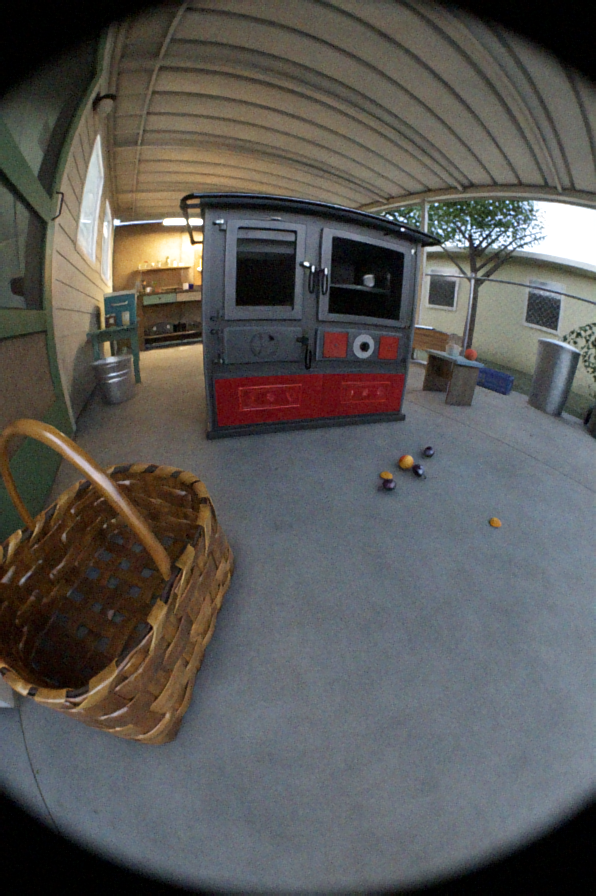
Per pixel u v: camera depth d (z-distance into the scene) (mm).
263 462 853
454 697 241
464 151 1102
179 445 926
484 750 137
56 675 190
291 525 610
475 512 647
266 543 555
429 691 261
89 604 340
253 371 919
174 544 517
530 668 239
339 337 950
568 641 249
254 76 541
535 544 510
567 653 228
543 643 272
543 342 1550
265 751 188
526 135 512
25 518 258
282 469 822
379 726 221
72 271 1001
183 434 1007
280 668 314
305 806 107
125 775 94
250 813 90
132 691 152
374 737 206
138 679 161
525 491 724
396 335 1018
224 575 425
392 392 1140
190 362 2398
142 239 3019
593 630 238
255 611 406
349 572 493
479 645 315
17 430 171
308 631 377
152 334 3524
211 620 353
